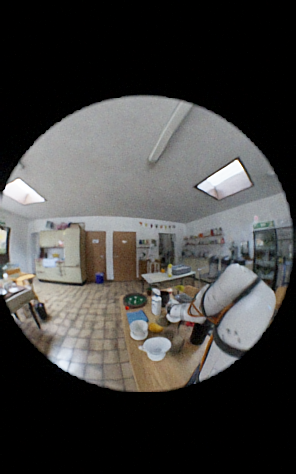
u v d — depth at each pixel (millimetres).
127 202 2311
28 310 594
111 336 841
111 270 3285
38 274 1840
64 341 490
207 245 3094
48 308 963
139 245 3676
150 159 906
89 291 2193
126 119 350
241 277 116
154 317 602
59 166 710
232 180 1223
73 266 2366
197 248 3699
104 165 987
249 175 645
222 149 502
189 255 3611
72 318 996
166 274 1511
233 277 132
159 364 193
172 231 4203
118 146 698
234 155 491
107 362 414
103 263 3179
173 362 194
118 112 258
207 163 833
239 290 111
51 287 1812
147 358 236
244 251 1502
